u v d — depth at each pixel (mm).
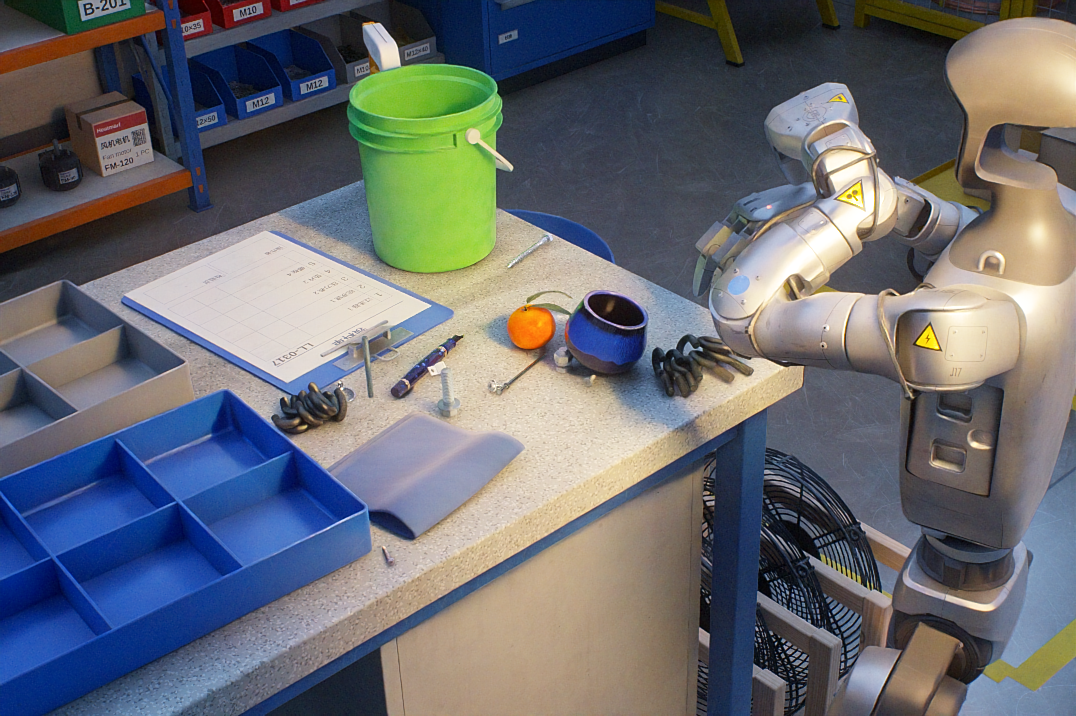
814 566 2137
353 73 4424
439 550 1341
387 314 1694
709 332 1646
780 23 5101
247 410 1462
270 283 1765
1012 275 1262
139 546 1336
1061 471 2909
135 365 1618
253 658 1231
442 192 1721
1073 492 2852
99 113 3899
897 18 4917
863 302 1263
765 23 5106
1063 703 2389
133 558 1337
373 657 1452
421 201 1725
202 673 1218
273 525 1373
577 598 1620
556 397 1546
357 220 1907
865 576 2253
